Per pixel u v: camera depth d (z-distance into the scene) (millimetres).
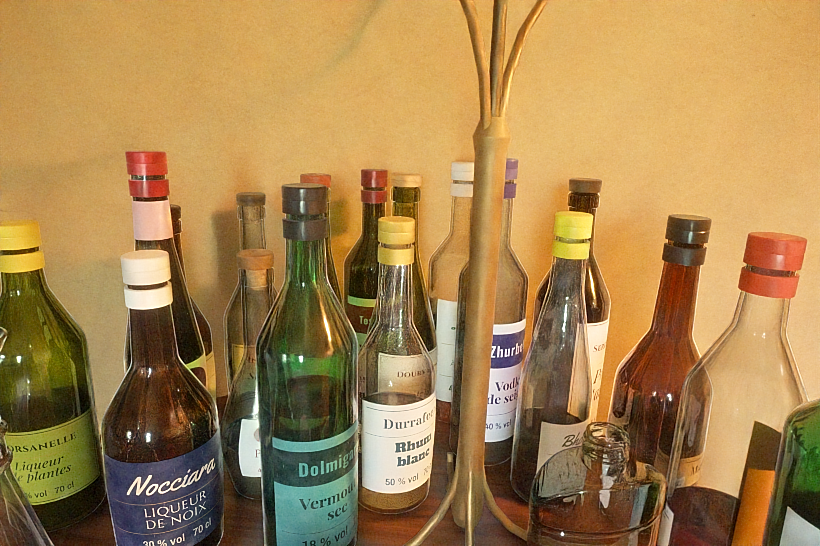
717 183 684
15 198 813
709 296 720
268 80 722
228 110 738
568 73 673
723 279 712
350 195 747
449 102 700
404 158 725
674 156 682
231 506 523
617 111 677
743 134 666
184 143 758
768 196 680
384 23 685
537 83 681
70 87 758
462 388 392
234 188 766
